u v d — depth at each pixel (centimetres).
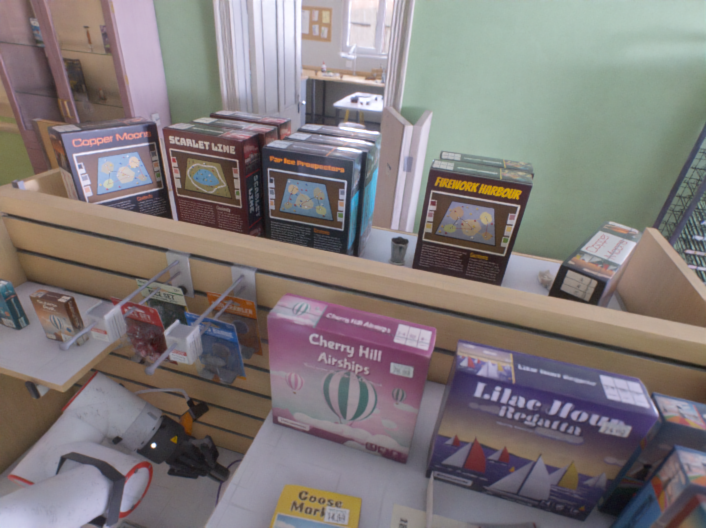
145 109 251.8
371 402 51.0
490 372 43.5
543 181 233.9
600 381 43.5
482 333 61.4
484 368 43.9
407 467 55.0
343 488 51.8
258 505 49.3
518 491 50.7
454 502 51.4
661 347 54.9
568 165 226.2
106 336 56.7
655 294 76.3
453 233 77.0
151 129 84.4
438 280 61.1
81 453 62.0
